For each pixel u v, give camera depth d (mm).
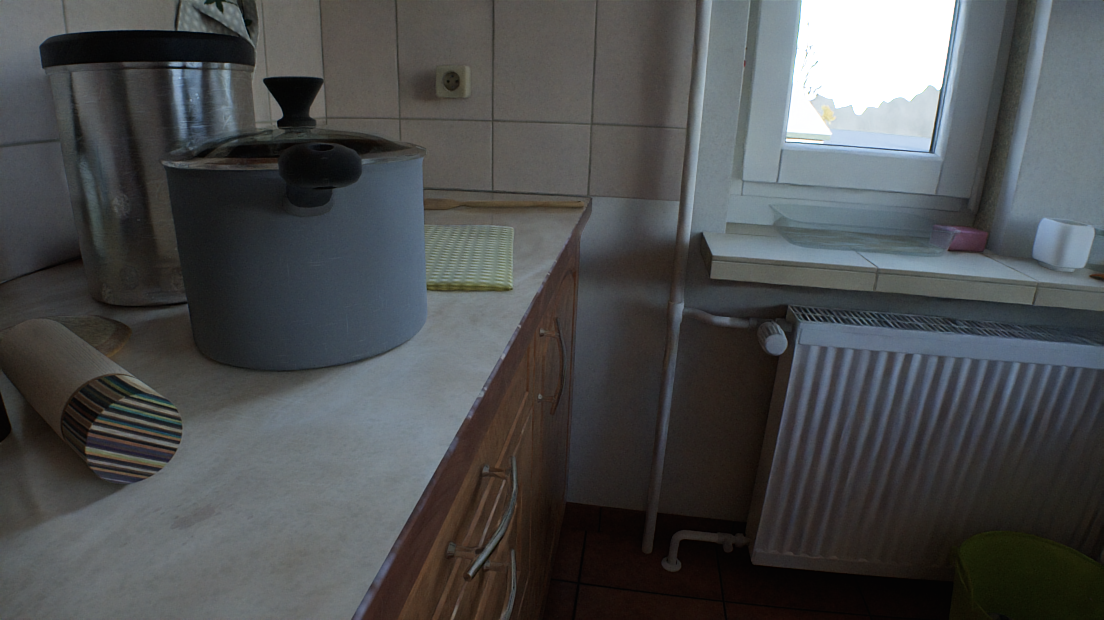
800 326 1081
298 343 400
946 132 1134
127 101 463
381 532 260
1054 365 1020
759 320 1135
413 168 436
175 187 382
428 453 321
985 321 1106
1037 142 1023
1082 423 1048
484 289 594
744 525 1396
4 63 553
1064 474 1085
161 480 285
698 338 1269
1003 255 1102
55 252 644
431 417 357
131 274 509
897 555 1211
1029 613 1105
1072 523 1116
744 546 1416
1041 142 1022
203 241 380
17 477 277
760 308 1224
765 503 1225
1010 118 1078
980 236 1103
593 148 1168
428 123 1207
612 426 1375
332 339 409
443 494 313
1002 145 1105
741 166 1245
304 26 1117
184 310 519
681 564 1370
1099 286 908
